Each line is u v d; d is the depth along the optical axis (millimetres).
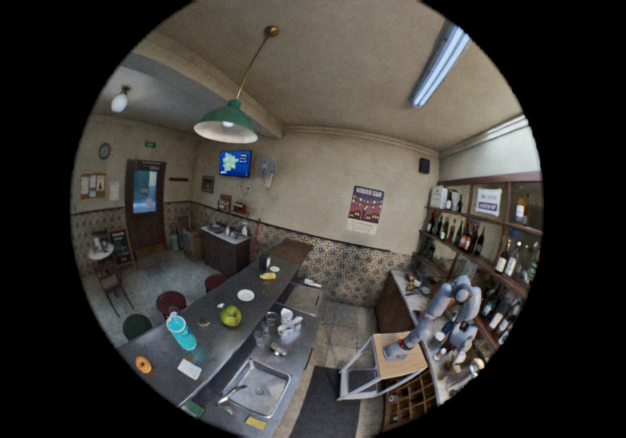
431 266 1323
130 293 764
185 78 514
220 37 348
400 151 1792
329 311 2028
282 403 232
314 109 1522
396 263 1956
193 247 2384
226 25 254
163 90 684
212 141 2722
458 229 1067
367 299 2128
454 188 1223
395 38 293
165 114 1250
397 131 1523
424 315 514
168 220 2459
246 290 945
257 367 509
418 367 328
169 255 2265
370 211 2013
